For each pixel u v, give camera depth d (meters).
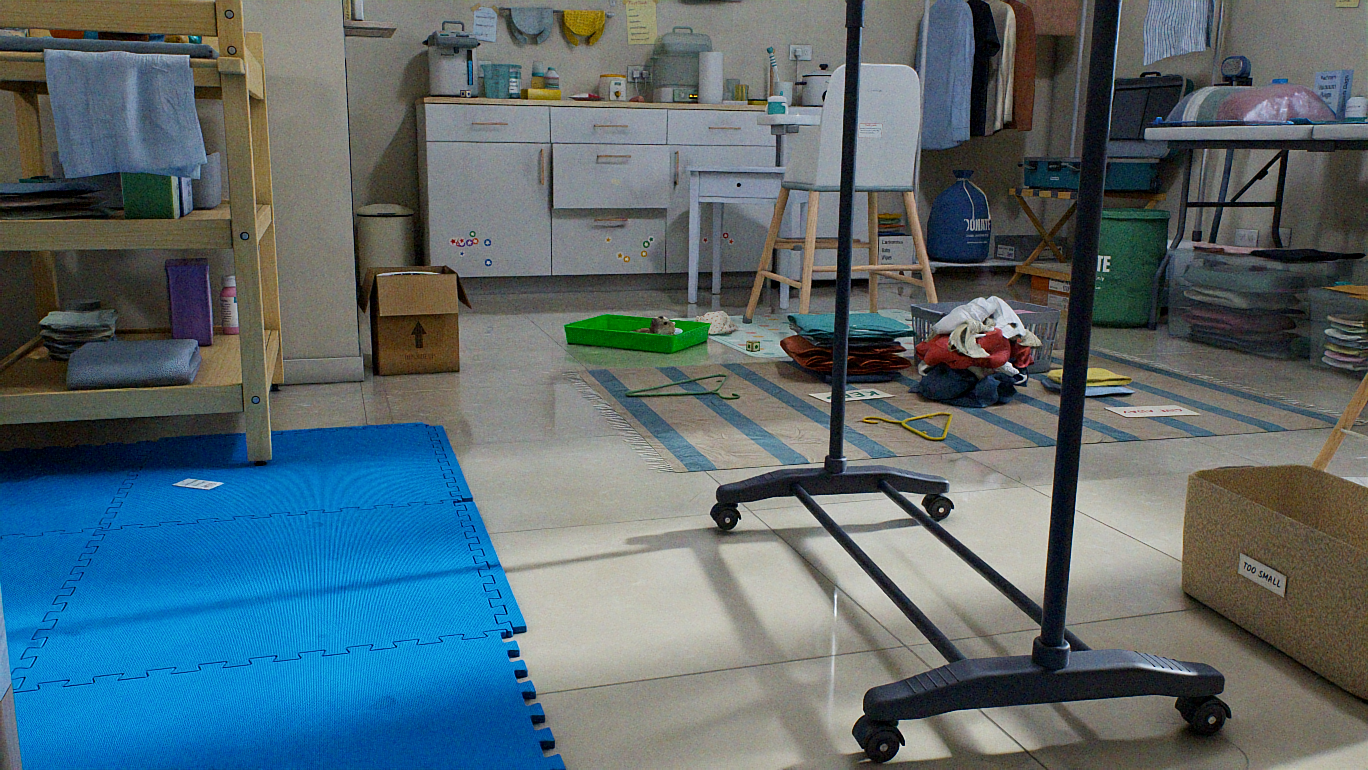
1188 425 2.776
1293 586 1.492
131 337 2.850
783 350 3.736
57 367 2.468
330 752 1.233
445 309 3.245
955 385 2.952
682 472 2.336
